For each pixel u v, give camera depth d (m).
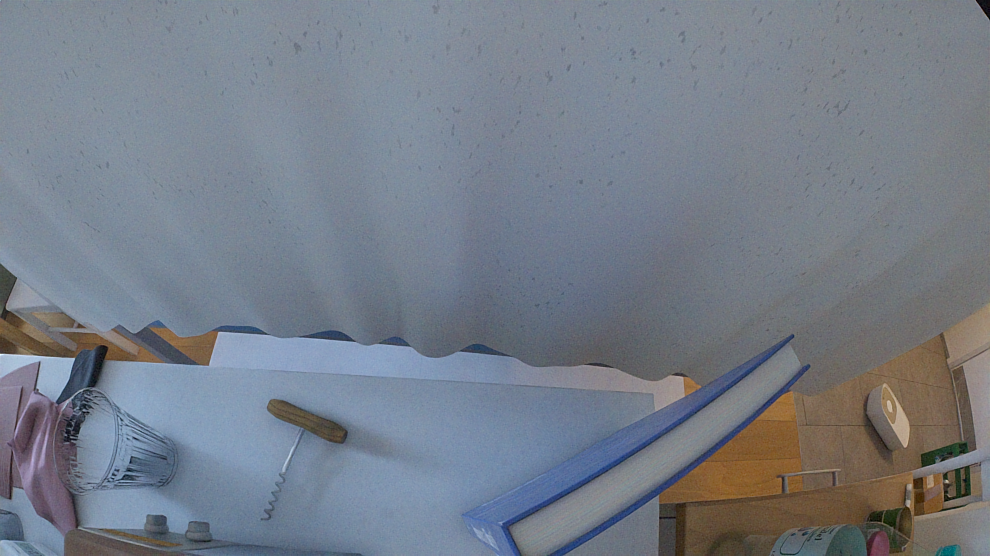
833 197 0.174
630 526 0.355
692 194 0.221
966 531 0.320
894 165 0.116
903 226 0.158
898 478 0.404
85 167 0.221
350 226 0.322
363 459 0.374
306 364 1.062
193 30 0.138
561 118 0.201
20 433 0.340
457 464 0.374
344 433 0.367
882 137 0.109
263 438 0.378
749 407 0.149
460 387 0.398
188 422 0.381
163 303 0.453
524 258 0.348
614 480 0.139
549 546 0.132
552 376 1.061
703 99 0.152
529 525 0.134
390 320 0.509
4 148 0.153
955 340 1.301
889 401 1.165
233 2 0.120
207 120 0.206
